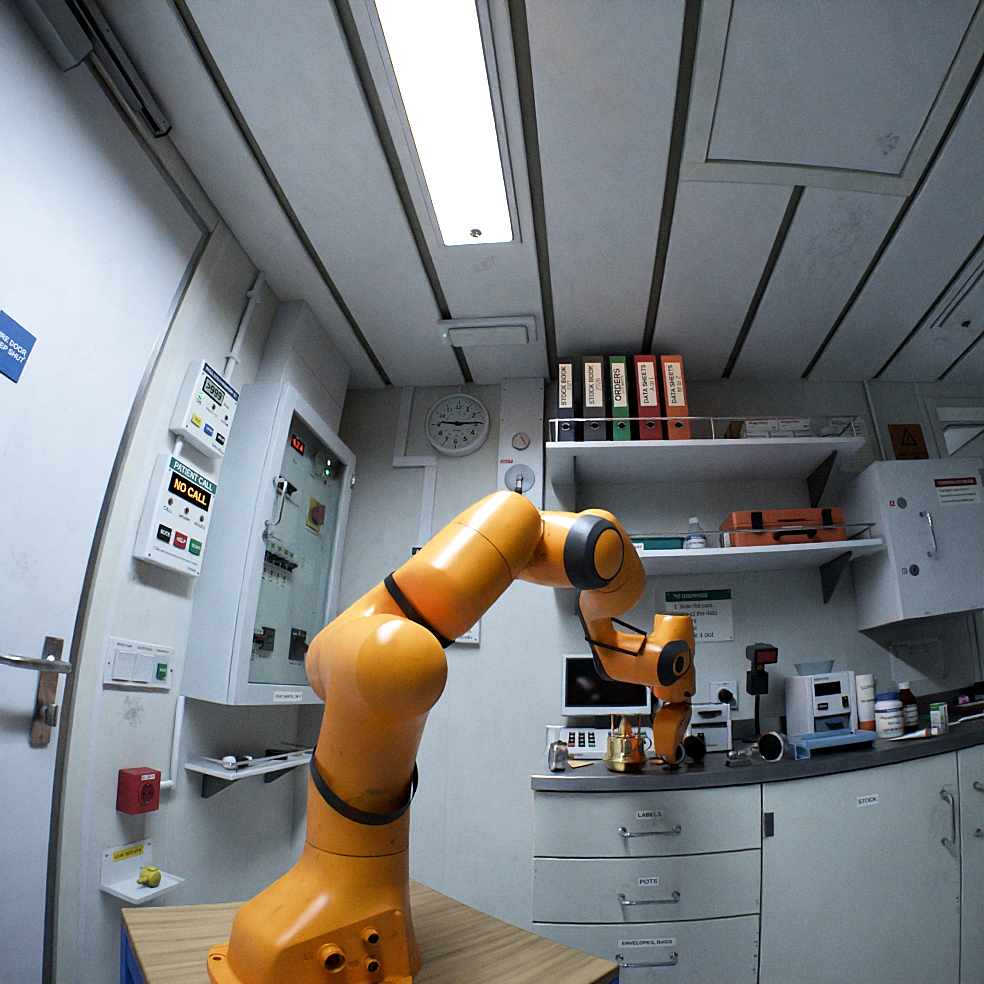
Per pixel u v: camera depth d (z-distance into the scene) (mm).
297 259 1364
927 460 1427
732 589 1595
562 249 1343
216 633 1062
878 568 1402
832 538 1440
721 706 1229
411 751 485
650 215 1225
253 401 1317
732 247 1302
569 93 940
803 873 829
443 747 1459
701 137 1007
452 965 417
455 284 1473
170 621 1008
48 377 718
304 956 336
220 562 1134
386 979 364
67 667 653
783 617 1540
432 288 1511
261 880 1144
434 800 1390
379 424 1943
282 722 1418
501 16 796
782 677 1462
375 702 437
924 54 756
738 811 905
